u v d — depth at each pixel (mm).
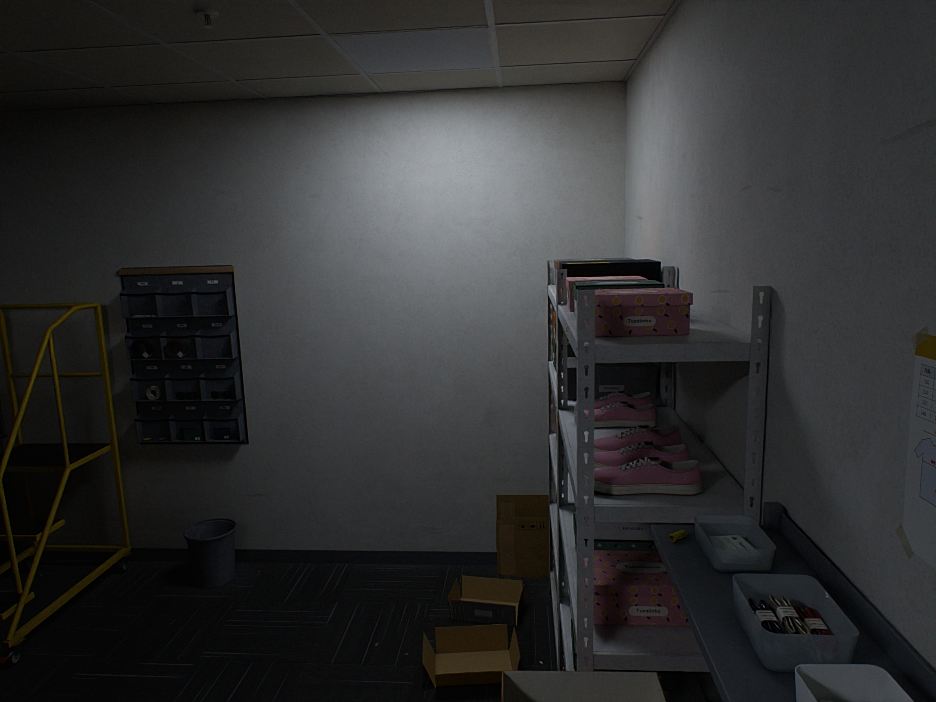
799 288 1274
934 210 854
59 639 3213
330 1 2085
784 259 1345
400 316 3607
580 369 1468
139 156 3573
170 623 3321
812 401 1224
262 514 3877
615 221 3428
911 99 901
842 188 1098
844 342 1099
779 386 1381
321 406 3733
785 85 1327
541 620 3252
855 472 1068
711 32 1832
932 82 854
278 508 3862
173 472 3878
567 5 2187
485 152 3421
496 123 3392
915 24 889
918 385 893
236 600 3517
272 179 3535
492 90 3366
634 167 3107
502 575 3694
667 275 2293
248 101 3475
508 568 3691
